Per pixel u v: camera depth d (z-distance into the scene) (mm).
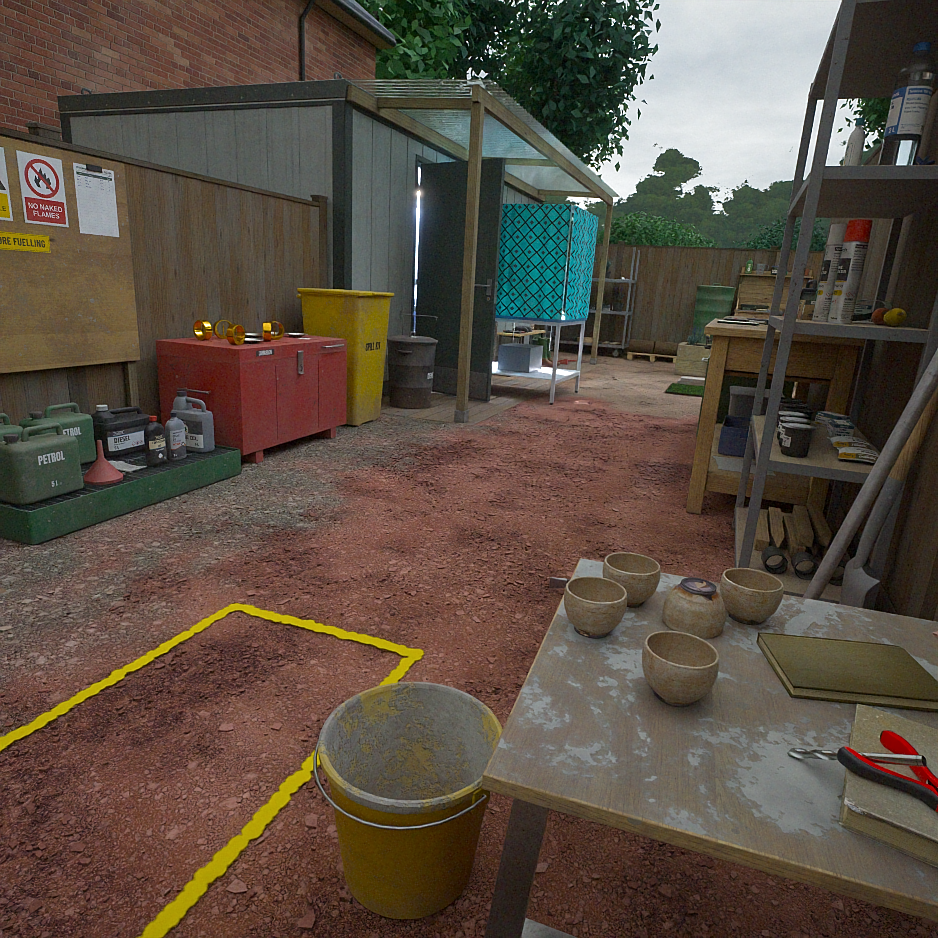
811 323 1879
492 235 5413
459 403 4858
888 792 624
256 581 2181
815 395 4161
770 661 887
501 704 1613
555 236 5516
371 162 5018
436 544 2570
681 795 643
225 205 3845
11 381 2847
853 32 1851
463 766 1206
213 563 2293
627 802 630
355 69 11146
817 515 2563
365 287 5213
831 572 1422
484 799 988
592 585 974
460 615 2035
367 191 5028
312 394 3892
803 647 899
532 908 1086
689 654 825
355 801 958
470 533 2722
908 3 1658
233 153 4996
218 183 3763
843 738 742
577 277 5869
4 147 2630
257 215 4111
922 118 1742
